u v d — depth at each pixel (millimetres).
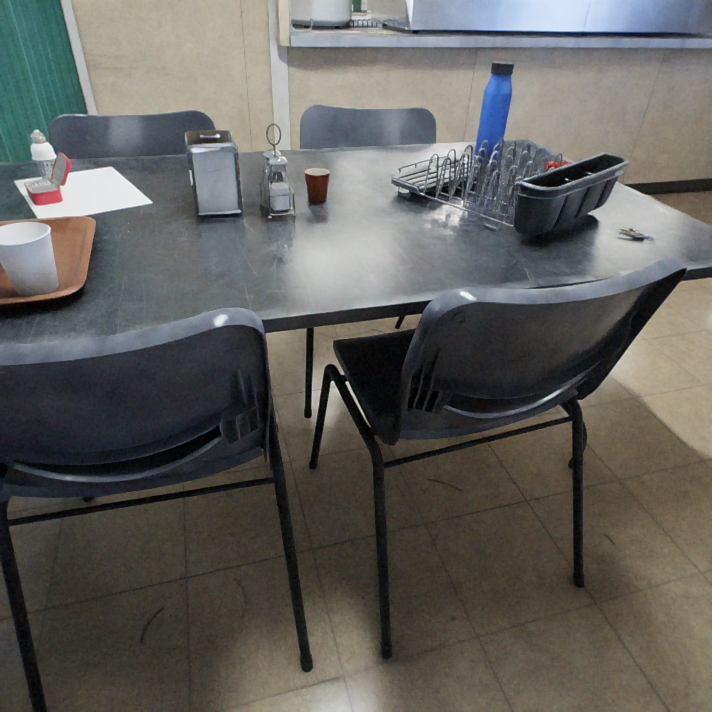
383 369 1156
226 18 2378
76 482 802
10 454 705
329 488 1460
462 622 1167
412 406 857
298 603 1029
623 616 1189
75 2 2205
